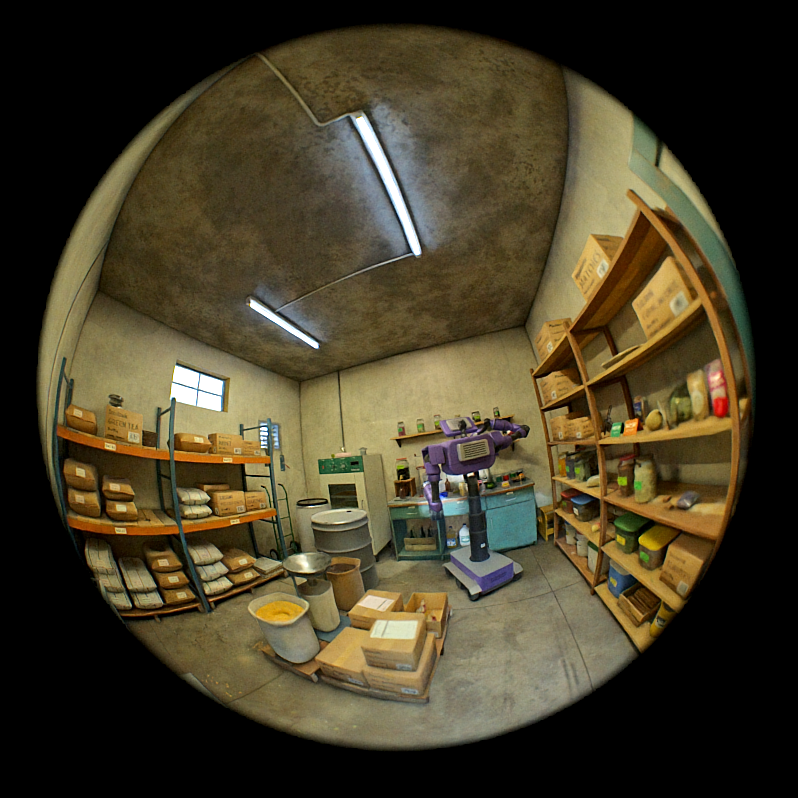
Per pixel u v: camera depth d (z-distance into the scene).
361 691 0.351
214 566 1.144
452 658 0.633
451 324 2.928
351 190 1.058
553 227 1.320
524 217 1.280
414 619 0.721
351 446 3.538
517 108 0.392
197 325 1.876
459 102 0.453
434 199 1.188
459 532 2.466
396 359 3.644
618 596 0.418
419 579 1.846
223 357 2.532
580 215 0.916
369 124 0.598
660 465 0.621
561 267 1.527
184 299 1.446
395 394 3.510
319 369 3.765
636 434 0.686
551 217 1.220
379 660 0.475
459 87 0.342
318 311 2.270
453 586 1.590
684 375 0.432
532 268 1.882
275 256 1.439
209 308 1.716
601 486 0.950
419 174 0.990
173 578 0.654
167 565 0.678
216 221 0.921
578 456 1.456
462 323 2.928
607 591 0.553
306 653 0.567
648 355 0.628
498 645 0.643
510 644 0.611
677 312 0.298
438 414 3.232
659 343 0.467
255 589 1.416
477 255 1.744
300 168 0.812
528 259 1.759
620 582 0.470
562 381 1.747
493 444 2.025
